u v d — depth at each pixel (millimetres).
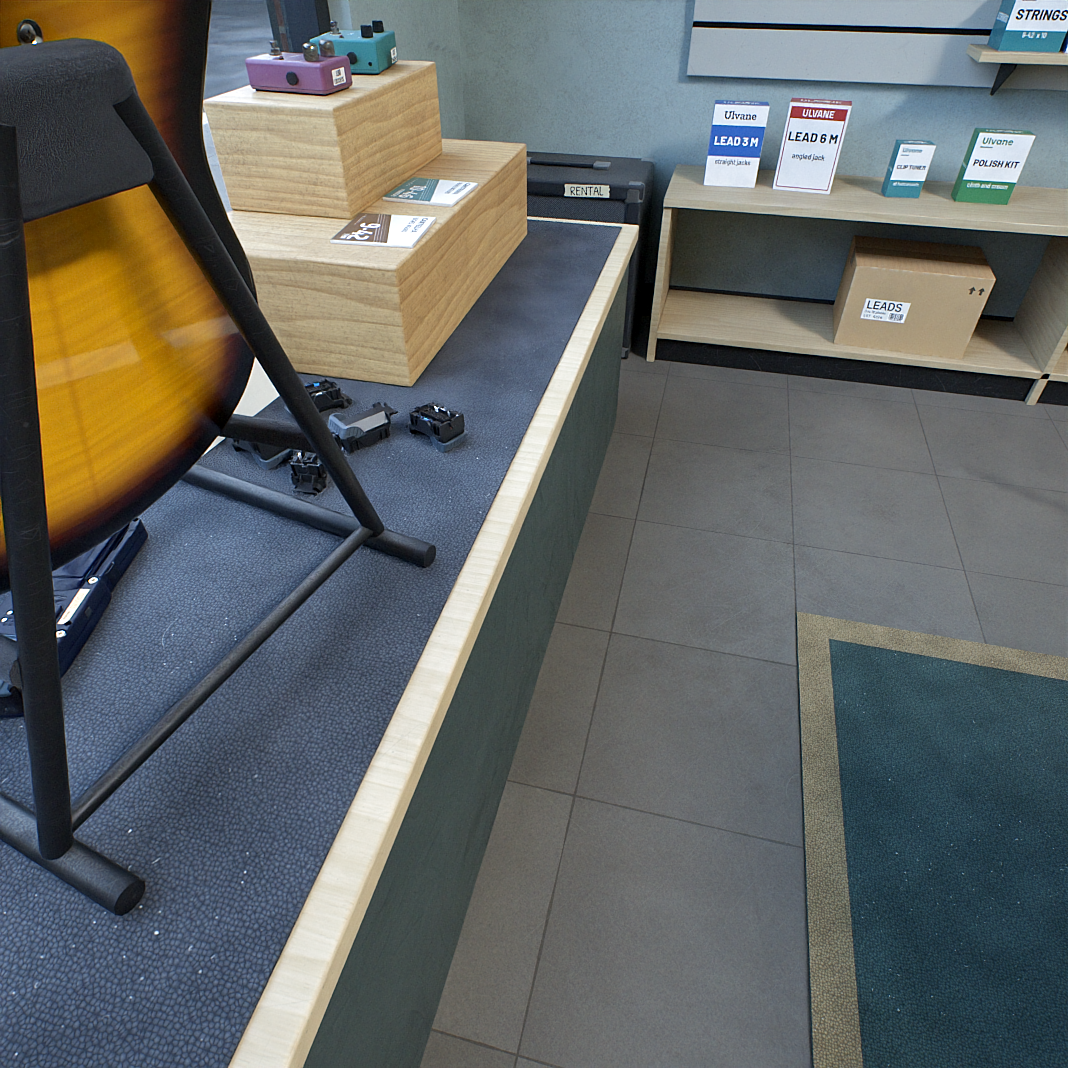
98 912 437
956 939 839
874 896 875
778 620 1222
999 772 1001
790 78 1668
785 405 1754
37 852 446
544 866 907
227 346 534
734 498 1476
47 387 411
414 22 1547
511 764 1014
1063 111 1606
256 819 482
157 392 493
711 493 1489
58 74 296
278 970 417
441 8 1669
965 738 1042
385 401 893
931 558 1339
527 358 979
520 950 834
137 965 415
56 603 595
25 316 312
